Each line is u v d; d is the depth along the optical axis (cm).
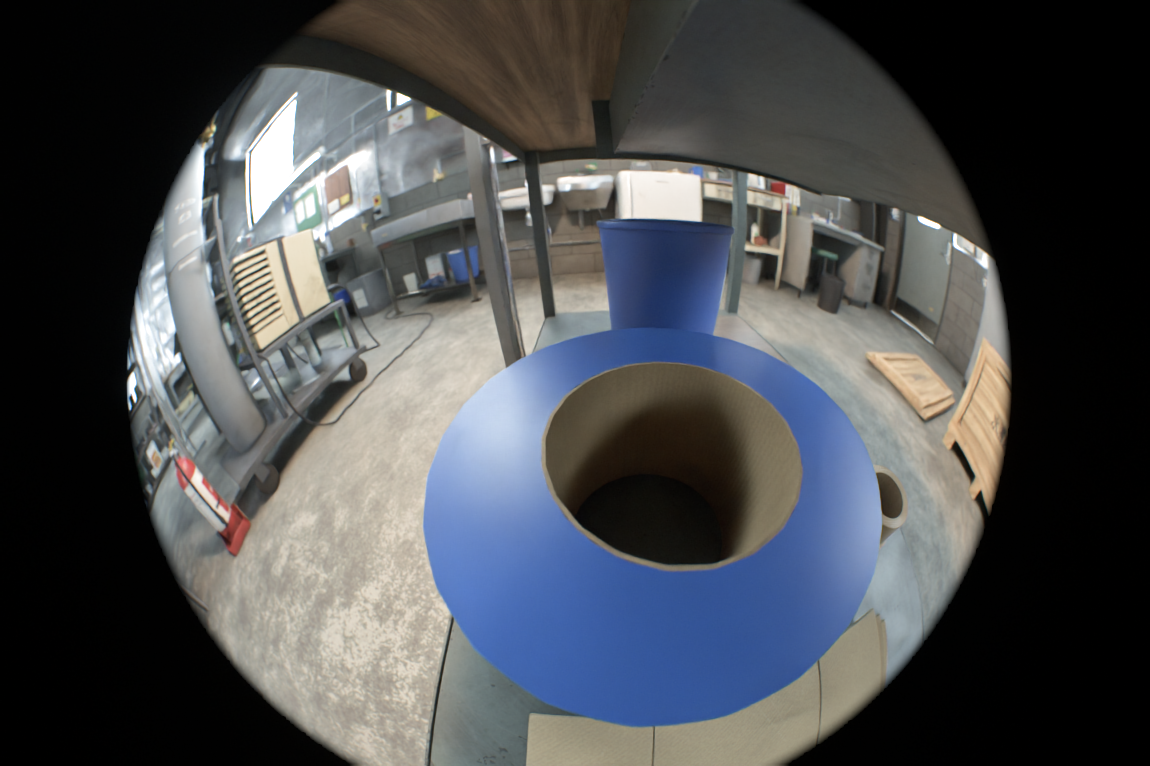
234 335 100.2
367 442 80.2
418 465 71.5
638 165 152.4
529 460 19.0
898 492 14.3
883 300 168.4
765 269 219.0
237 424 46.6
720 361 27.2
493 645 8.5
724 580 10.1
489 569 12.3
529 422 22.3
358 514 55.4
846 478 12.3
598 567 12.2
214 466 55.1
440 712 10.4
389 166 181.9
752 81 7.0
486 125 35.3
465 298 220.8
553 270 249.4
